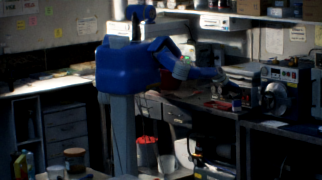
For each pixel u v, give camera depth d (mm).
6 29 6052
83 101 6671
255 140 5541
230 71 4959
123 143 4782
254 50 5366
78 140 6041
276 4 4889
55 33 6364
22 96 5715
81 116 6019
